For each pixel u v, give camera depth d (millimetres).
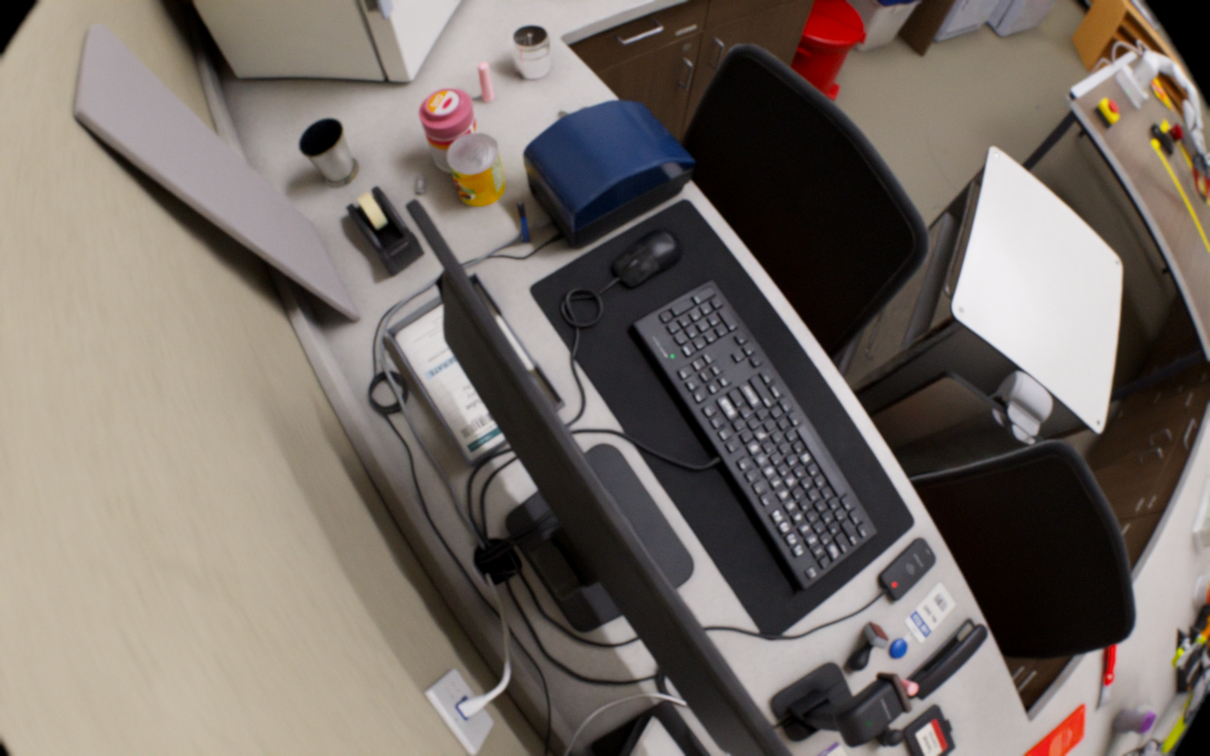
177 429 348
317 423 709
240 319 614
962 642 795
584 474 412
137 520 248
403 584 655
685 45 1374
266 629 319
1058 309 966
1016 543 903
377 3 805
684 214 994
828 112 798
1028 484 804
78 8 307
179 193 492
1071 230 1009
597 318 945
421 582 731
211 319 519
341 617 440
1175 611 827
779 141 924
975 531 1005
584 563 530
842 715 670
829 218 931
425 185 1007
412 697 462
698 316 932
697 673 411
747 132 963
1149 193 1097
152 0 694
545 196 926
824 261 996
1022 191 1022
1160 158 1145
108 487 235
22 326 197
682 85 1523
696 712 467
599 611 854
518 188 1005
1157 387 1504
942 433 1148
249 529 379
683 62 1446
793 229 1030
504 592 871
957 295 965
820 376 939
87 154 335
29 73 208
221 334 529
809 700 794
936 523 1135
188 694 206
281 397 623
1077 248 1000
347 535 579
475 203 986
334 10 845
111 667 164
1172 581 847
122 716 151
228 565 321
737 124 965
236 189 662
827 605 867
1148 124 1180
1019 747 794
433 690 500
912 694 746
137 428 294
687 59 1442
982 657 841
